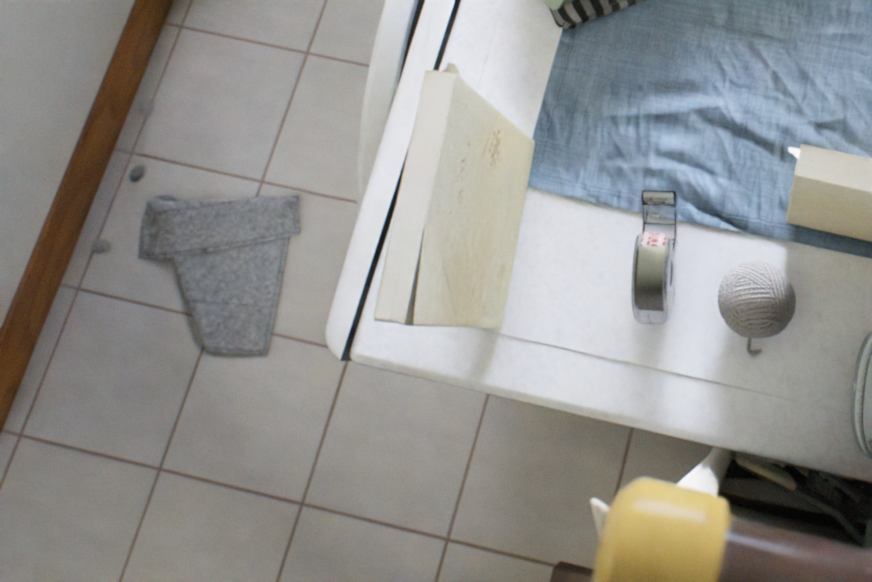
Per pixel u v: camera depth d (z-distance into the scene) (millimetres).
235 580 1594
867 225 687
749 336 714
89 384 1681
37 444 1656
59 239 1700
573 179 780
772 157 782
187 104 1811
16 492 1636
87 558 1607
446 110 579
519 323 752
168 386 1677
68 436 1659
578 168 782
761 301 700
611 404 736
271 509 1622
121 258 1737
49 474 1643
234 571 1598
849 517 1020
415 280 558
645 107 794
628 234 769
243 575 1596
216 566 1600
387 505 1621
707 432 730
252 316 1701
